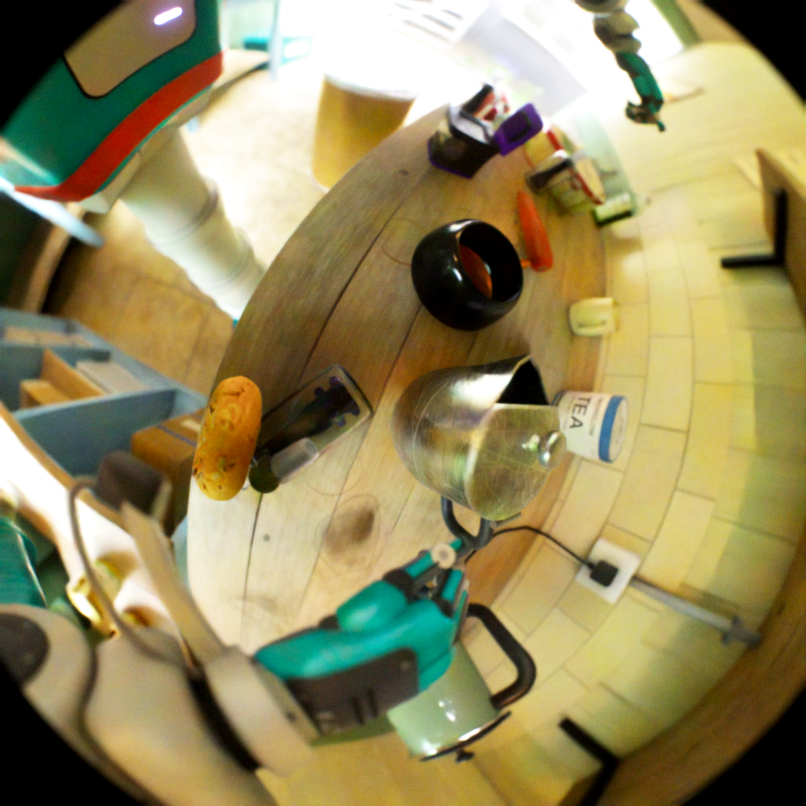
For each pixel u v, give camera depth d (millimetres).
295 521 177
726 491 103
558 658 176
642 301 316
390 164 170
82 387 207
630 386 317
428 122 175
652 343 287
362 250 176
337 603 203
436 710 81
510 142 140
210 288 261
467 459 112
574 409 277
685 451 188
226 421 87
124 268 422
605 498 291
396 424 185
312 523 184
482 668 261
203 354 729
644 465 249
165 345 630
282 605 172
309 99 581
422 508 235
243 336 145
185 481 399
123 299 460
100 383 317
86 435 185
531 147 238
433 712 79
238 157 563
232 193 625
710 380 167
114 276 395
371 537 212
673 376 237
